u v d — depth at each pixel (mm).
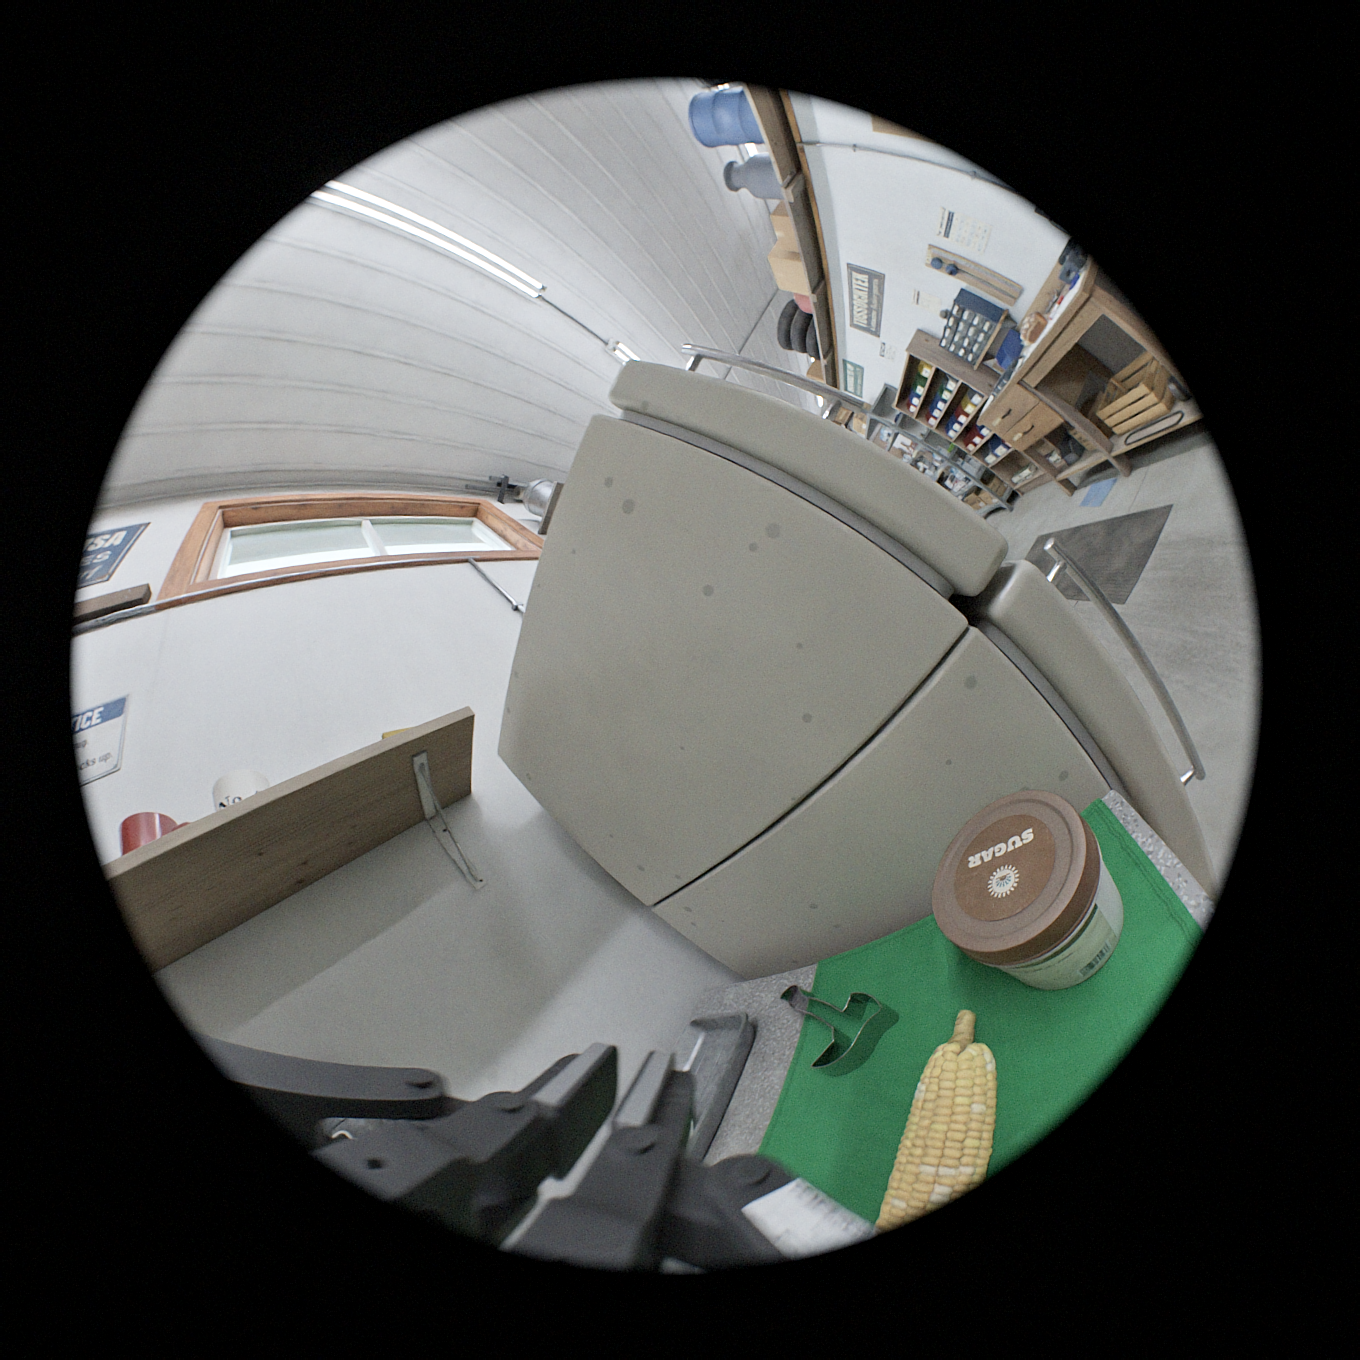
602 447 252
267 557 1016
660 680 291
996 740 160
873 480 163
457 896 360
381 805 314
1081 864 56
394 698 548
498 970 307
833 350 2086
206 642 298
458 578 1003
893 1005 140
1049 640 126
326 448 950
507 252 809
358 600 674
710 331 2292
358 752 261
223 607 367
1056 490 1209
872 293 1133
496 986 288
